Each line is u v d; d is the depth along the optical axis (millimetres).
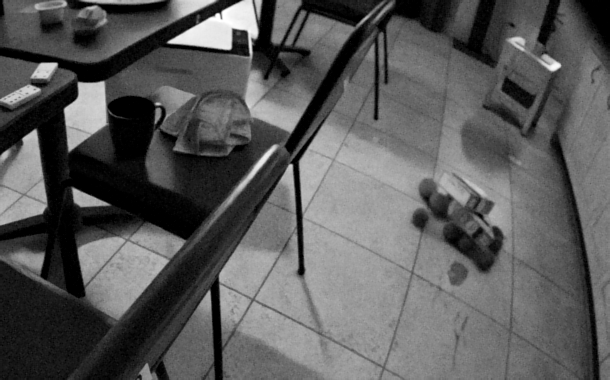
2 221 1521
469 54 2613
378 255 1419
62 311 736
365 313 1292
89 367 228
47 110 574
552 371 1151
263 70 2118
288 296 1329
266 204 1544
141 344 240
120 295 1342
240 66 1283
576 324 1249
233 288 1348
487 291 1335
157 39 695
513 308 1293
